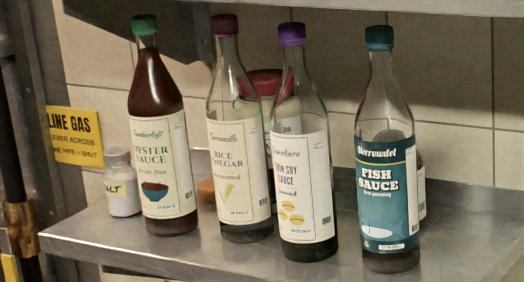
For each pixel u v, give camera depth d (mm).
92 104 1638
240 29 1450
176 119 1293
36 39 1644
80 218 1420
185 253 1291
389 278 1195
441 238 1295
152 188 1313
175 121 1292
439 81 1332
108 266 1397
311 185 1205
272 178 1365
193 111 1545
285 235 1240
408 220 1184
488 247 1263
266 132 1340
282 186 1213
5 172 1695
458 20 1288
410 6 998
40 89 1667
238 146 1257
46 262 1800
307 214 1217
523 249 1306
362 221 1195
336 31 1377
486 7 961
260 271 1231
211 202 1446
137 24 1253
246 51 1459
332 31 1380
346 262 1242
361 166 1164
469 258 1236
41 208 1755
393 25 1334
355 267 1228
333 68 1401
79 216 1428
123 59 1573
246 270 1235
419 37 1323
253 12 1429
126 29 1354
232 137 1252
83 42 1599
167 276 1292
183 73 1527
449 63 1316
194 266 1263
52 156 1710
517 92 1286
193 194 1346
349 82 1397
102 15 1310
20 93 1677
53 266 1795
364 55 1371
